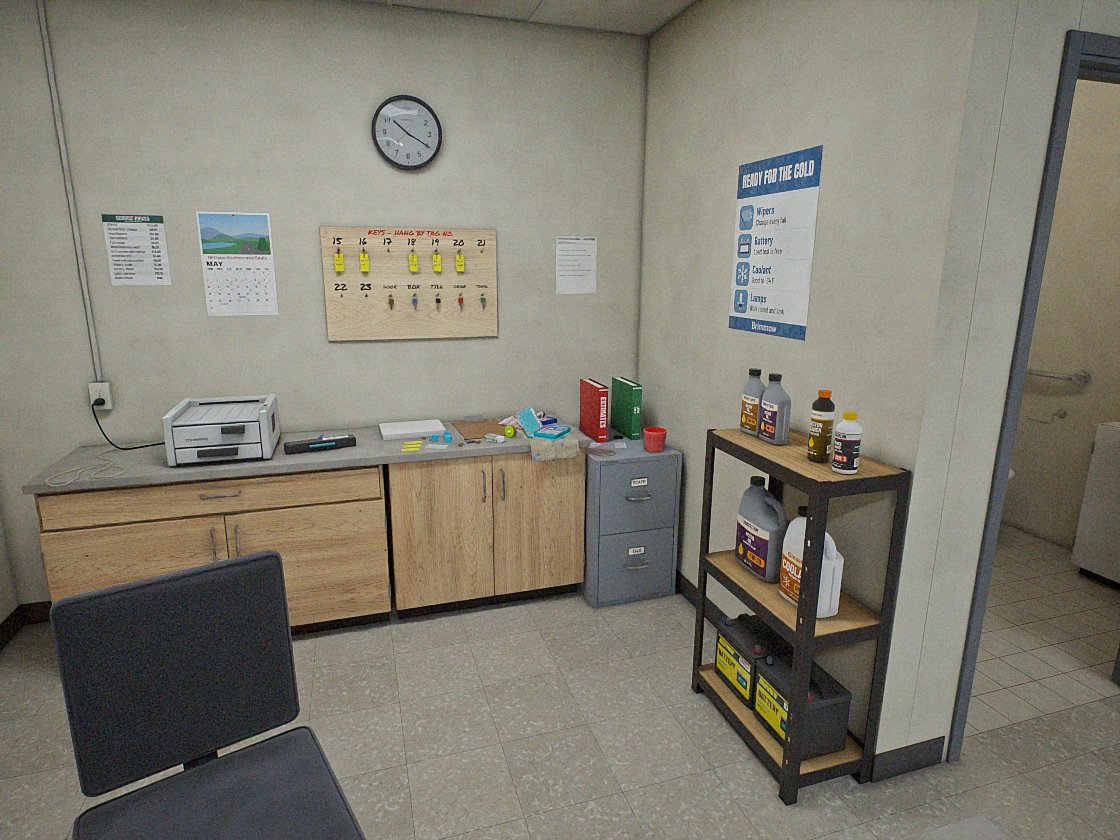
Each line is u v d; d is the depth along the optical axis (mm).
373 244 2860
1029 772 2001
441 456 2653
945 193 1593
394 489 2638
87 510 2316
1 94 2375
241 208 2689
